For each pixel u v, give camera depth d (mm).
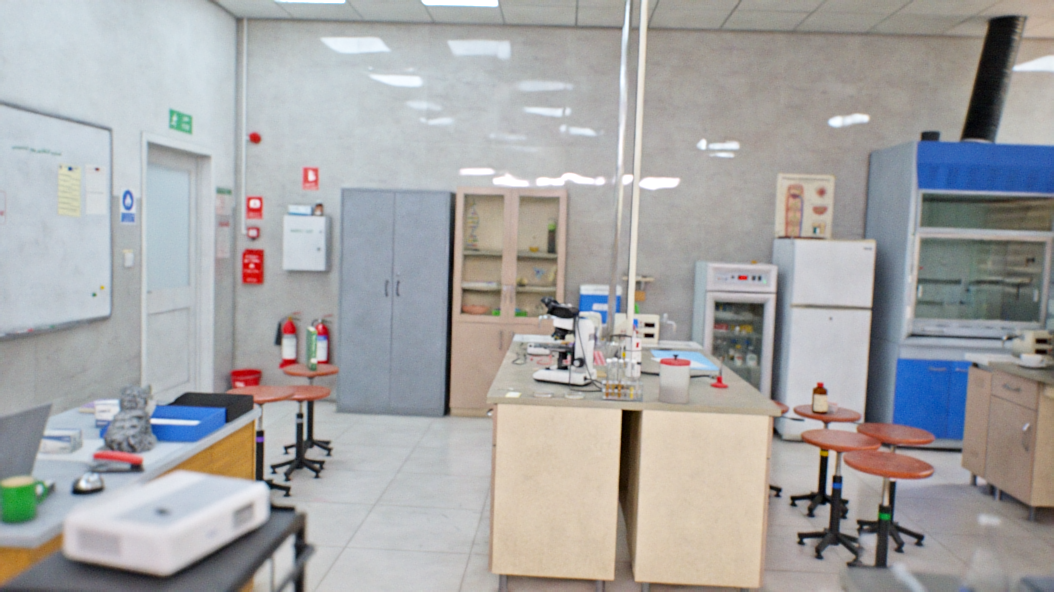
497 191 6300
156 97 5459
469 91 6672
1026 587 1547
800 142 6578
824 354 5967
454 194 6597
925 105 6512
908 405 5896
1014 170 5733
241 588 1378
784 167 6598
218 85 6422
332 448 5235
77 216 4592
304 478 4739
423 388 6438
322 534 3877
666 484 3210
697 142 6616
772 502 4609
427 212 6336
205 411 2941
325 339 6733
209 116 6282
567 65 6620
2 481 1936
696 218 6660
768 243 6648
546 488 3233
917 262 5893
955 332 5916
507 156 6695
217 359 6607
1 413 4051
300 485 4607
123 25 5021
